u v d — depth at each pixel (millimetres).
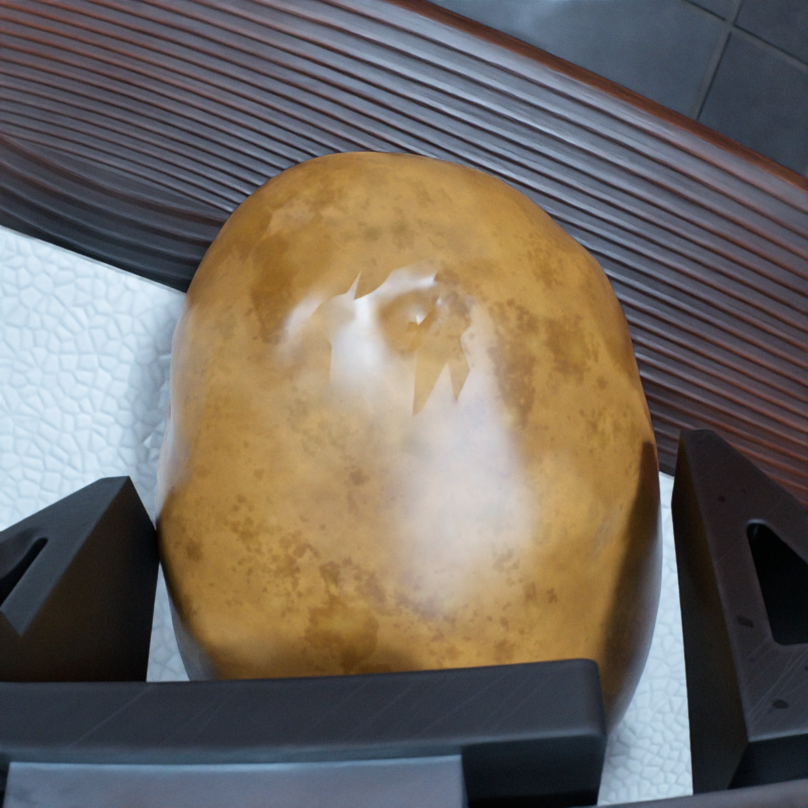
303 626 128
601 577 137
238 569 131
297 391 128
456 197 138
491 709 84
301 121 181
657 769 212
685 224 190
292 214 139
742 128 1061
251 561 130
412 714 84
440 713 84
